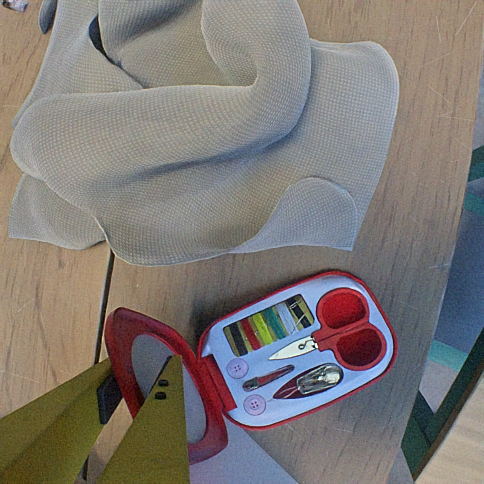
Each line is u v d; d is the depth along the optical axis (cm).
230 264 23.0
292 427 22.8
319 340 20.7
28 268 24.9
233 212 22.1
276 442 23.0
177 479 7.0
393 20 21.1
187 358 21.0
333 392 19.8
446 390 103.5
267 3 15.0
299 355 20.9
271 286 22.7
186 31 20.2
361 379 19.8
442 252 21.3
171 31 20.2
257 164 21.8
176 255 18.8
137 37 20.0
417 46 21.0
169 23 19.7
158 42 20.5
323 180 21.0
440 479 31.6
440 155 21.1
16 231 22.3
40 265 24.8
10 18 24.6
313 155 21.8
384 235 21.7
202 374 21.2
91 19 20.6
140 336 16.6
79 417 10.7
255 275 22.8
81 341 24.5
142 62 20.5
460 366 89.8
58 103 17.1
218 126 14.4
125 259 17.8
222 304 23.2
